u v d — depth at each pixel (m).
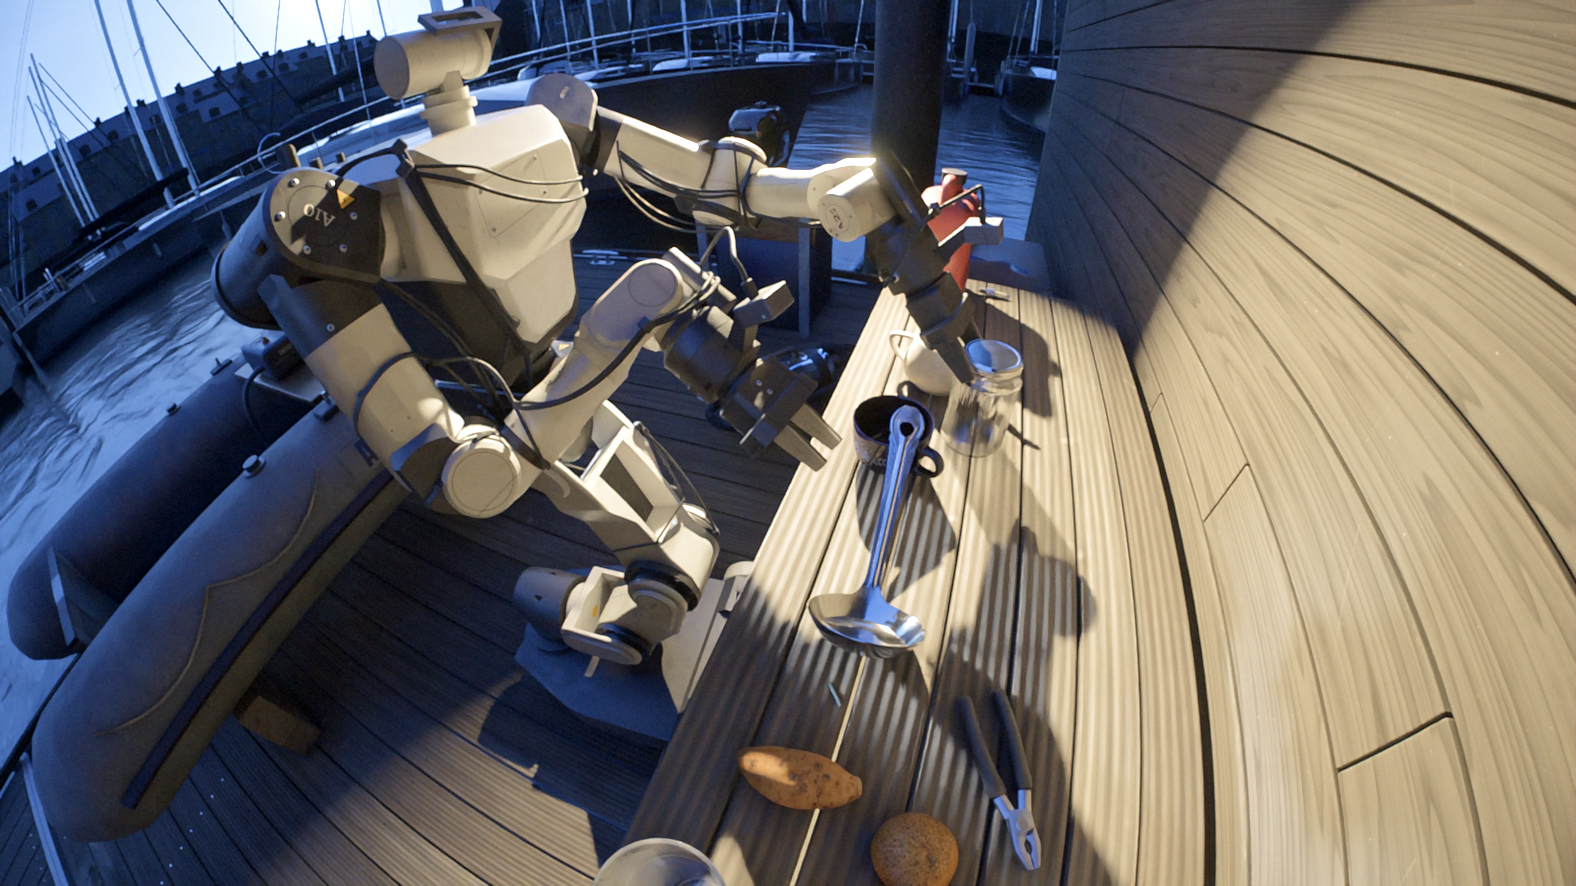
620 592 1.144
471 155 0.396
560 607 1.123
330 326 0.326
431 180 0.366
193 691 0.695
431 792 1.068
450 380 0.591
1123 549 0.609
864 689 0.496
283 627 0.957
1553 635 0.118
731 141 0.677
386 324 0.373
